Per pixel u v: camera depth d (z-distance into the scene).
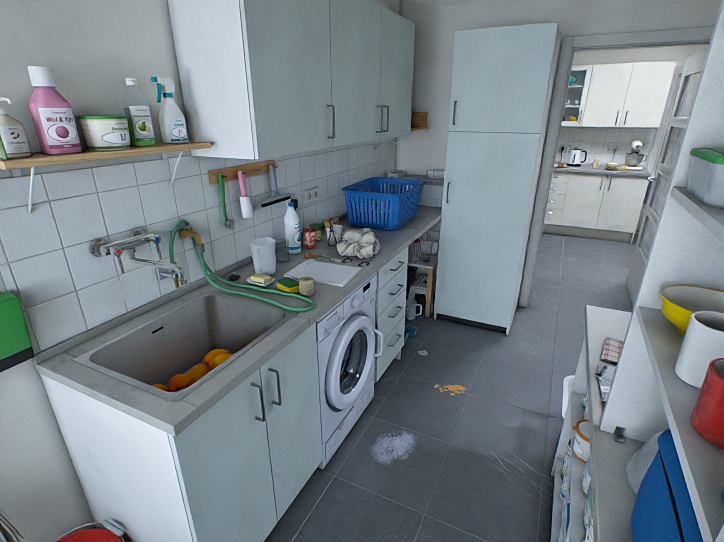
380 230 2.651
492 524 1.722
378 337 2.323
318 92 1.809
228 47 1.420
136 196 1.479
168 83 1.430
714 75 0.694
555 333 3.183
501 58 2.523
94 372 1.226
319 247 2.328
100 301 1.424
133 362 1.461
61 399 1.284
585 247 5.150
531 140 2.605
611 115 5.096
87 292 1.378
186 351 1.677
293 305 1.642
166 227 1.616
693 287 0.799
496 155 2.729
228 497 1.306
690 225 0.781
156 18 1.441
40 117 1.092
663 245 0.811
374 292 2.182
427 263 3.328
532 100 2.527
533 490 1.875
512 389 2.550
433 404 2.422
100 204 1.367
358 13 2.003
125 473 1.262
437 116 3.391
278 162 2.178
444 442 2.146
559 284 4.069
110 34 1.311
